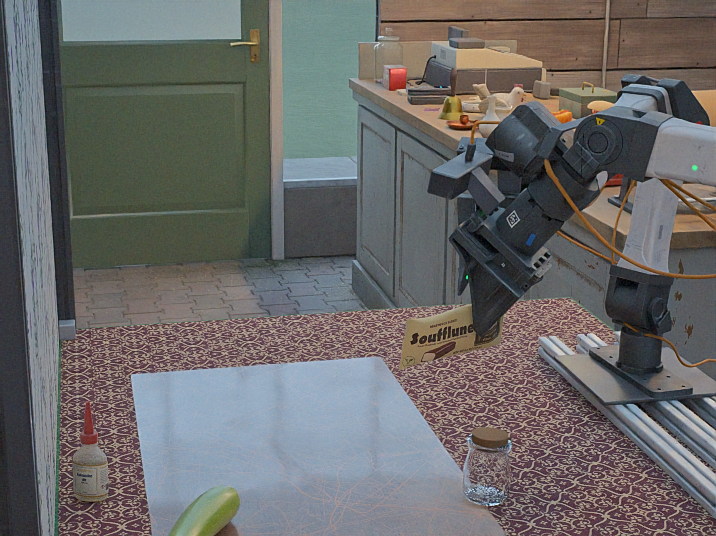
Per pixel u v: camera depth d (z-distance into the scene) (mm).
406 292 4503
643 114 1270
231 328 2148
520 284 1397
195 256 5730
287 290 5337
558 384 1901
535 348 2060
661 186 1751
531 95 4664
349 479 1571
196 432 1710
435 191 1303
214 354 2019
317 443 1678
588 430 1730
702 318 2733
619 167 1240
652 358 1813
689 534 1439
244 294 5275
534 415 1781
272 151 5668
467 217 1486
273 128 5638
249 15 5488
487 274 1329
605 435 1714
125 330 2133
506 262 1397
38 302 1344
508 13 5294
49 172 2029
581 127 1249
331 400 1828
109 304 5124
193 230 5695
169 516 1470
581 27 5389
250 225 5751
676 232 2637
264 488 1544
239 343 2072
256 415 1771
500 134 1299
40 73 1878
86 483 1495
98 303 5137
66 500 1510
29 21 1540
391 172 4588
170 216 5652
